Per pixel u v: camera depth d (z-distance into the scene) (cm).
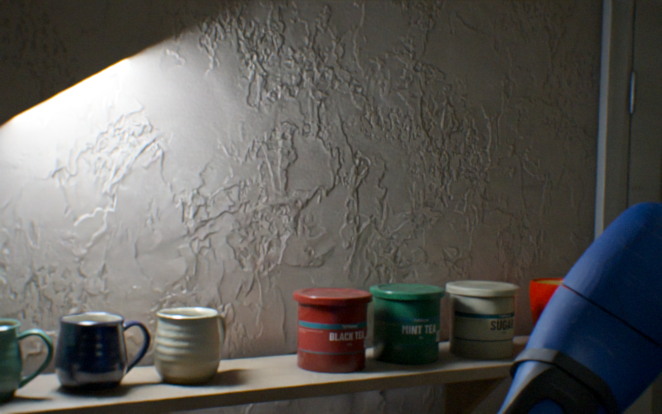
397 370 154.1
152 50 152.3
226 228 159.6
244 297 161.7
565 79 191.7
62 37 145.7
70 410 127.0
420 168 176.8
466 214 182.1
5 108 142.3
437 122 178.0
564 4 190.7
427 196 177.8
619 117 196.1
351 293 156.1
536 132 189.0
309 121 165.8
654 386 222.9
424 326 158.5
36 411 125.0
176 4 153.7
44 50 144.5
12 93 142.7
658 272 84.1
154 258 154.1
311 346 151.1
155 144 153.2
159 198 154.0
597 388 81.1
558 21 190.2
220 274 159.5
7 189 143.0
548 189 191.1
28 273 145.0
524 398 81.5
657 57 200.2
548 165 190.8
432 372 153.7
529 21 186.8
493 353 164.4
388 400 176.0
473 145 182.1
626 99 196.7
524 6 186.1
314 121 166.2
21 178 143.9
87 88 147.8
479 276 184.2
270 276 163.7
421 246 177.7
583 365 81.8
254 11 160.0
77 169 147.7
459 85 179.9
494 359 164.6
